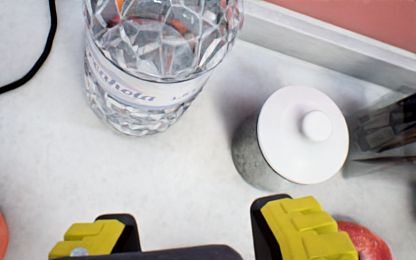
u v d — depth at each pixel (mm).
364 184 439
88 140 394
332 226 106
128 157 396
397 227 423
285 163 339
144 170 394
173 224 377
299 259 93
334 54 461
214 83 453
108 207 370
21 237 340
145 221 372
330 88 485
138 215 373
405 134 377
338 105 477
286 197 126
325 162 345
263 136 348
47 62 420
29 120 389
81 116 403
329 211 416
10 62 410
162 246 365
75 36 440
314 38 444
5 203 349
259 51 485
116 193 378
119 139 402
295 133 347
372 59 452
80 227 119
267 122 353
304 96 370
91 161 386
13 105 391
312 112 342
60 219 355
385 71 467
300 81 480
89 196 371
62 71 419
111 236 114
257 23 445
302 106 362
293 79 479
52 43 430
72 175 376
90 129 400
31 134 383
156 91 279
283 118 353
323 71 493
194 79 274
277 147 343
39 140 383
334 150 352
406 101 395
